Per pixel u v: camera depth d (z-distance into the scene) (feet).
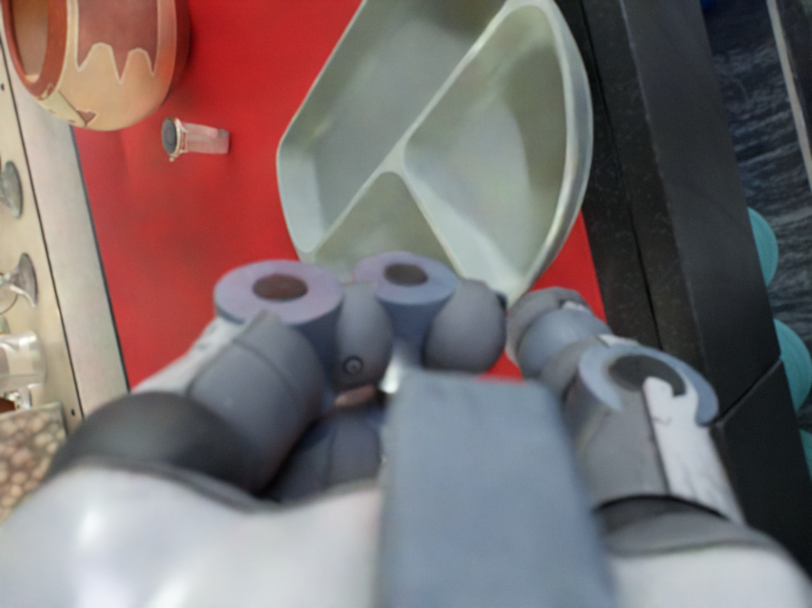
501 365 0.870
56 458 0.229
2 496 1.882
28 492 1.934
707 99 0.868
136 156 1.671
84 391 1.953
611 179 0.723
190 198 1.479
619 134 0.707
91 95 1.189
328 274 0.354
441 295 0.350
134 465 0.204
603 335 0.410
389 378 0.369
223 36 1.263
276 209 1.220
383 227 0.966
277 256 1.243
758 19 2.667
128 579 0.174
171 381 0.262
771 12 2.629
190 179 1.464
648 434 0.314
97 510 0.184
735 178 0.905
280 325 0.301
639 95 0.684
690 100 0.805
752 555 0.209
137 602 0.171
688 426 0.326
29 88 1.246
